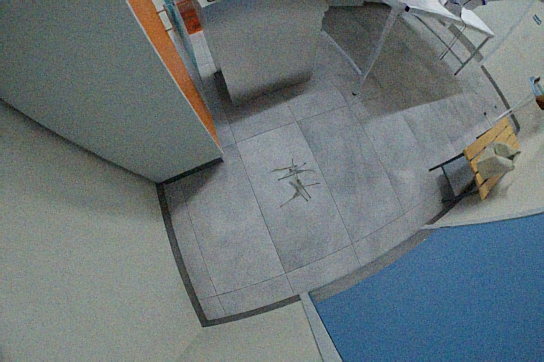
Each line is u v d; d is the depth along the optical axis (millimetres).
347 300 718
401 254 888
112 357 290
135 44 330
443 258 573
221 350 605
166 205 1168
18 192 217
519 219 320
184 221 1152
